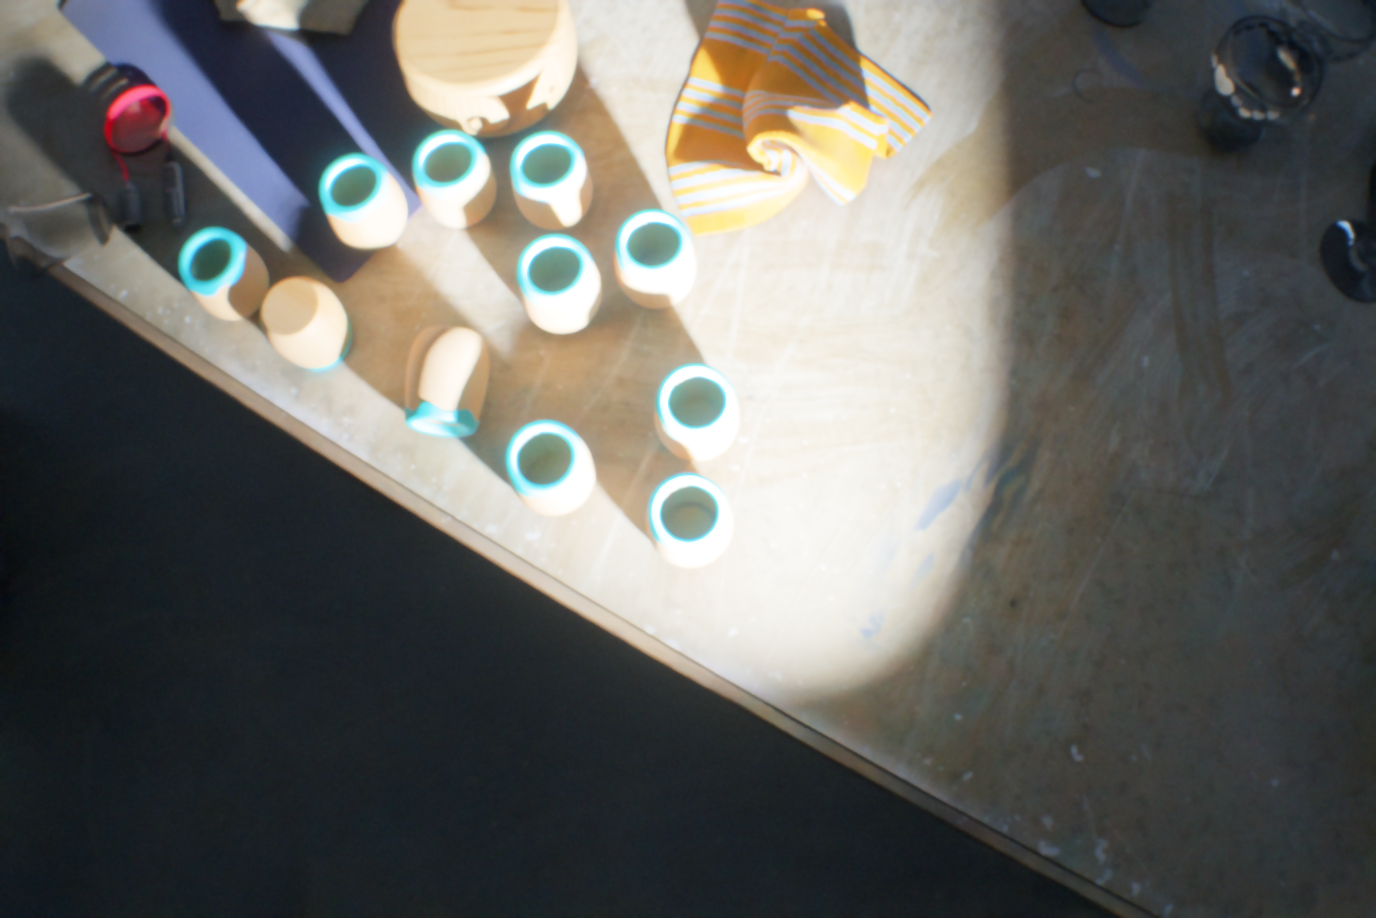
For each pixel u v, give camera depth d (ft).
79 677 5.998
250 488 6.269
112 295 3.355
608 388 3.247
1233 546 3.102
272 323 3.028
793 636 3.064
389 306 3.323
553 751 5.887
